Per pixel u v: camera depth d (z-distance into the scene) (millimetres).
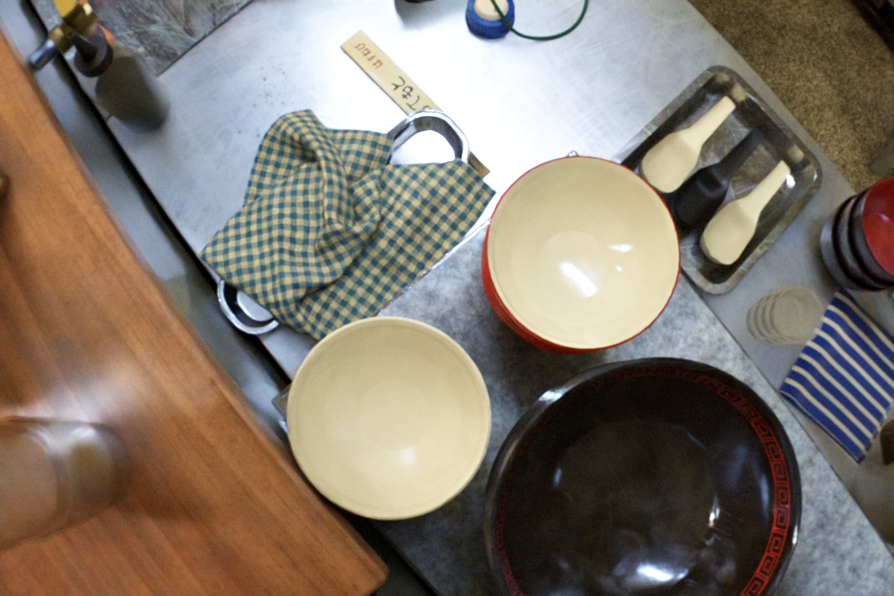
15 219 424
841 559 521
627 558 460
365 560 402
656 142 695
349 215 646
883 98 1573
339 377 455
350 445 456
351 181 672
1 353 412
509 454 397
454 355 432
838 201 698
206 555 399
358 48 701
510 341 541
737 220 683
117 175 633
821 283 685
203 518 402
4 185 423
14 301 417
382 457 459
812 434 664
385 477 449
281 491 406
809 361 664
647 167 679
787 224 656
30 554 393
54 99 576
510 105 702
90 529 398
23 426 405
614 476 467
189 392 412
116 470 404
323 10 713
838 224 628
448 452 449
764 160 699
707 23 721
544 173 447
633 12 720
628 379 428
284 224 647
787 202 680
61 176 429
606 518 463
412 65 706
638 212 457
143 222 607
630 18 719
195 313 557
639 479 467
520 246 473
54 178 428
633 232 469
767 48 1578
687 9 723
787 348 675
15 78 438
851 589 517
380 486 440
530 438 415
